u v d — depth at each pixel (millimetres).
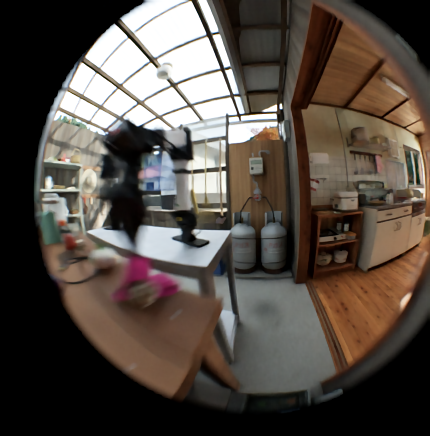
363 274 994
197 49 716
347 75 833
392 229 930
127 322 70
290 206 1678
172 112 1632
